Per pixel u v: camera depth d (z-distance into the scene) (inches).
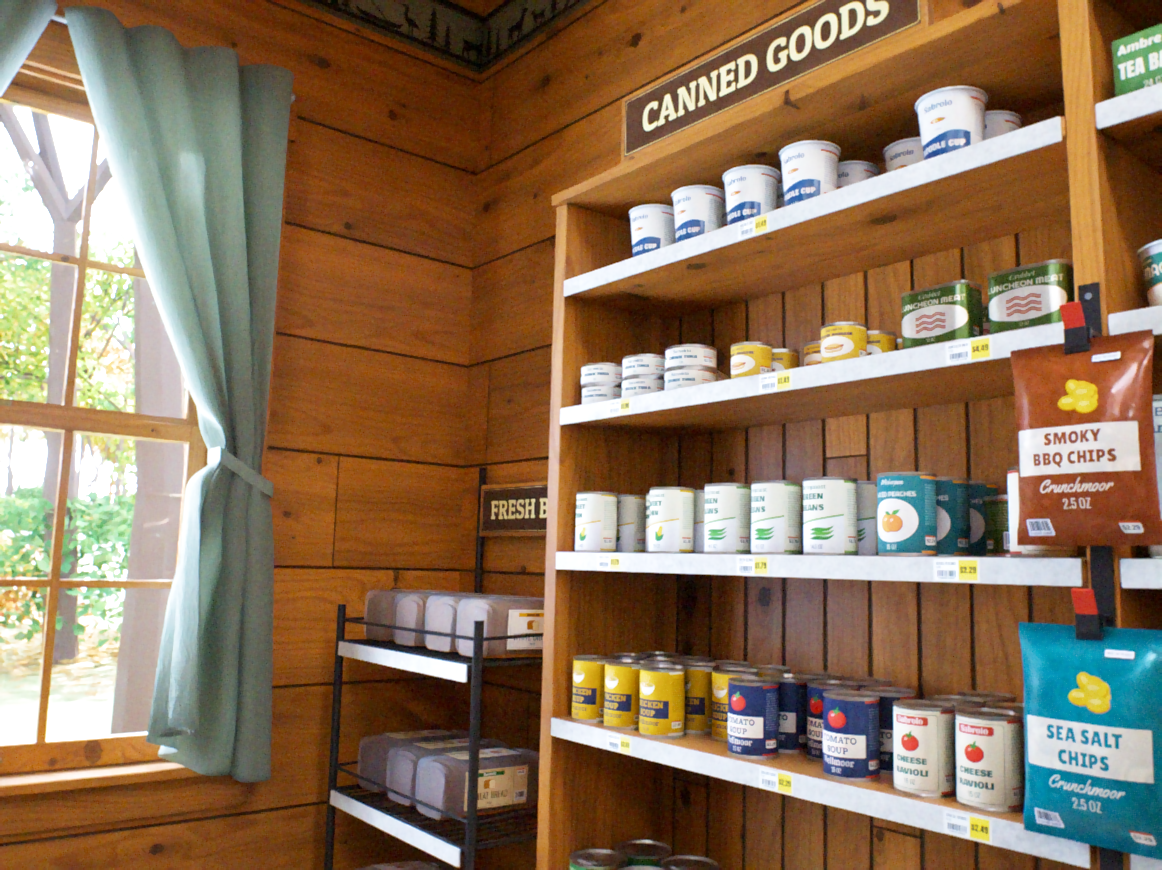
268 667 81.75
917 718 47.21
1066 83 44.04
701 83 62.84
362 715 92.62
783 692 57.89
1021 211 53.27
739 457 72.04
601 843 70.38
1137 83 42.00
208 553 82.18
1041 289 44.53
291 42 94.03
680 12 83.08
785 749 57.38
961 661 56.68
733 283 68.73
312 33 95.57
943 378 51.31
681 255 62.92
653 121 66.22
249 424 82.22
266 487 82.83
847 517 52.84
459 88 106.48
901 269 62.79
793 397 58.33
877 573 49.02
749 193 60.60
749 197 60.59
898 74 53.04
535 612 74.59
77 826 76.04
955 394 55.85
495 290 101.40
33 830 73.50
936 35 49.21
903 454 61.24
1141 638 37.73
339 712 85.80
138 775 77.54
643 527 70.91
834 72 54.19
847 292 65.96
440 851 69.64
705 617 72.97
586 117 92.13
